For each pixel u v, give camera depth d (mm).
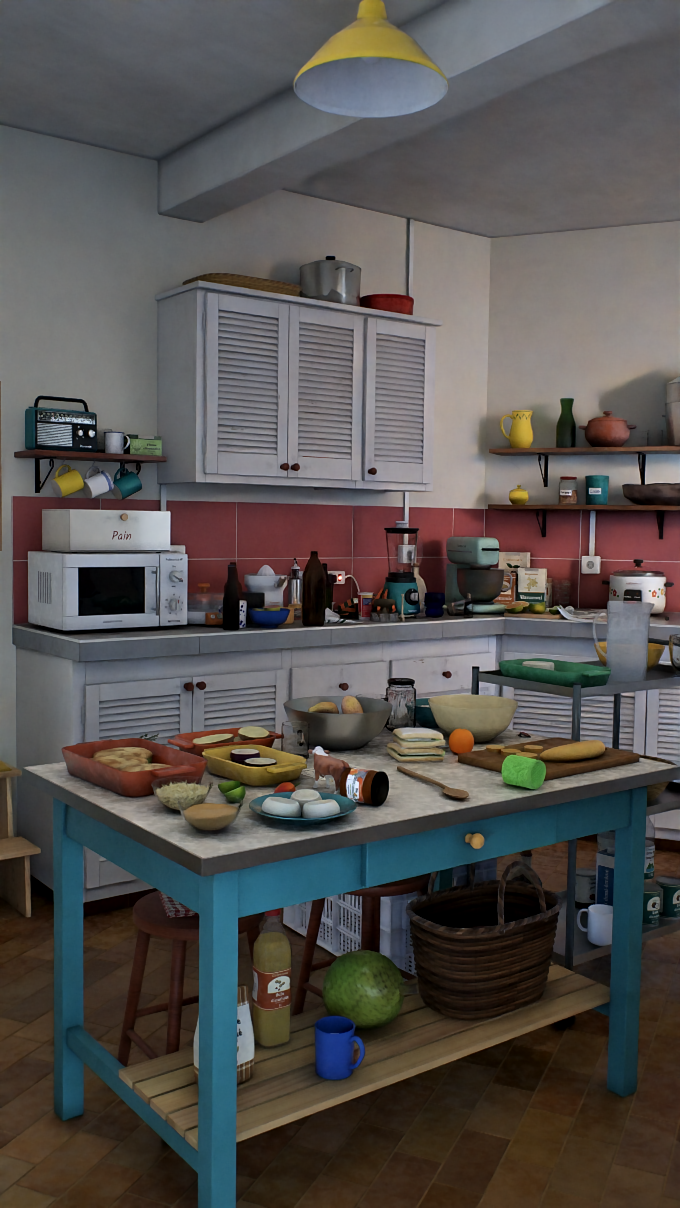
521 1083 2616
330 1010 2367
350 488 4531
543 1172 2256
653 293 4981
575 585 5189
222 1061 1883
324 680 4173
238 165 3741
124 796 2169
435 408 5124
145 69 3356
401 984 2367
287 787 2164
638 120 3716
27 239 3926
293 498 4682
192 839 1882
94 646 3537
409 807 2117
